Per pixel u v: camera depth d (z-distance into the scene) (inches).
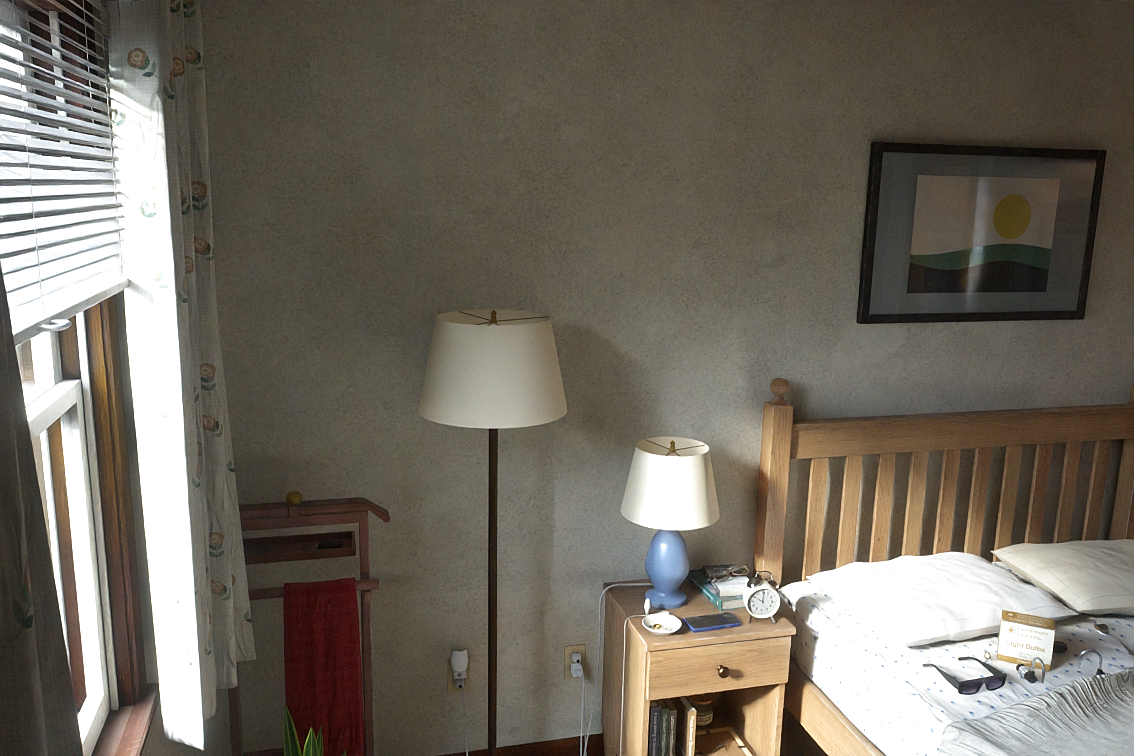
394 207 97.39
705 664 99.32
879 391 117.30
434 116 96.56
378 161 96.03
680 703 106.98
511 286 102.33
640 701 100.17
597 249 104.00
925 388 118.98
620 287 105.61
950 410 120.66
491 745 103.90
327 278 97.10
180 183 66.63
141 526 76.39
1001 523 123.46
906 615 97.61
